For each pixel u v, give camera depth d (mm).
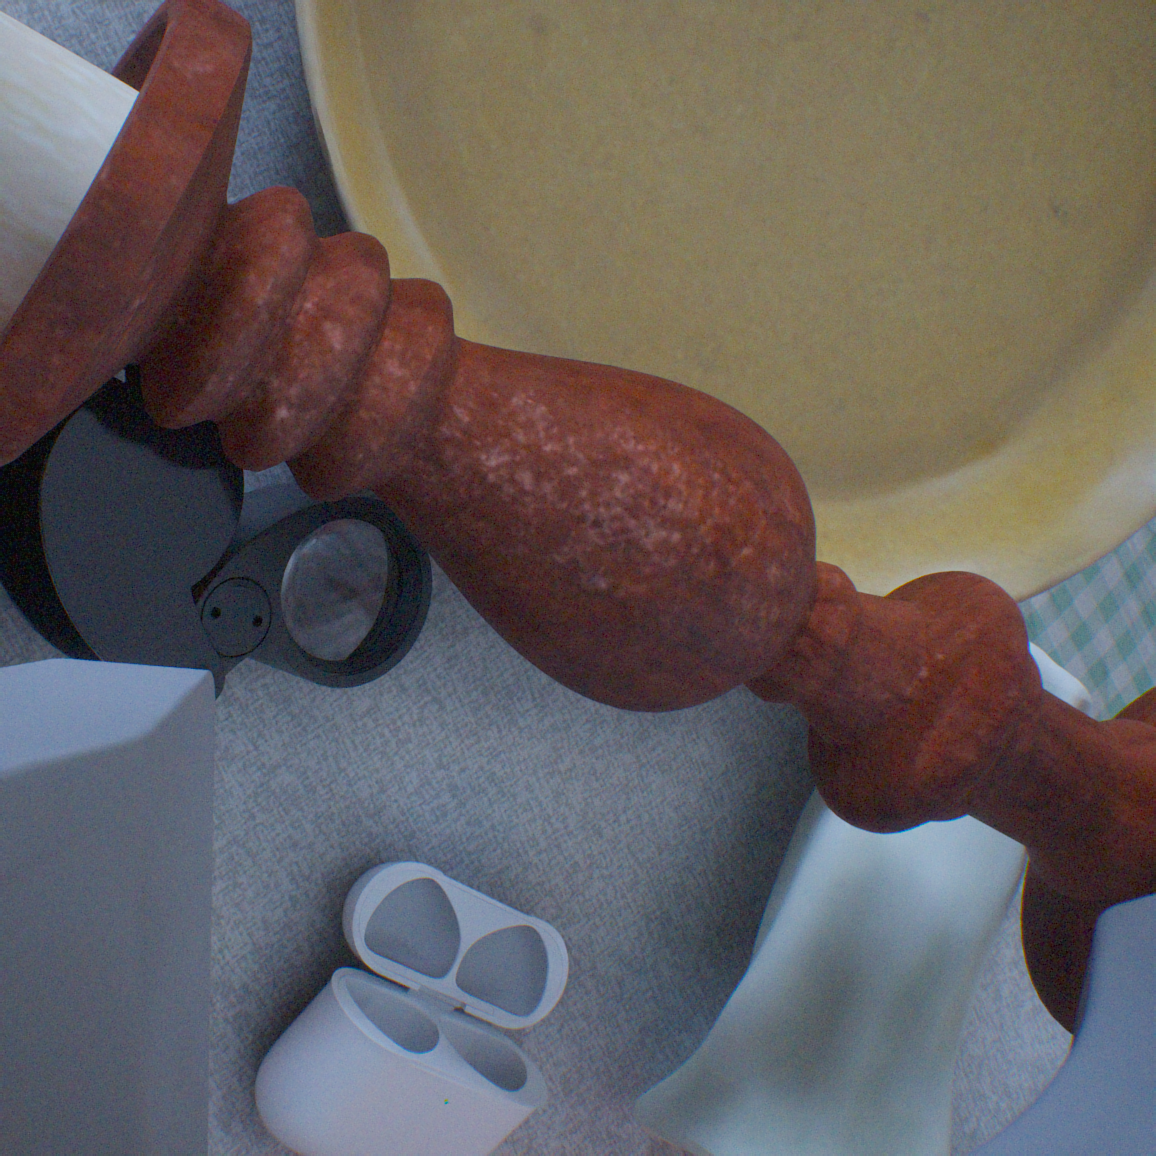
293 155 319
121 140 230
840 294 362
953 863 351
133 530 283
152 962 122
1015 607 299
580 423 270
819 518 365
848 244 361
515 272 333
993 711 288
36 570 301
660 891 377
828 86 355
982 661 291
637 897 374
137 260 231
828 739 305
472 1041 345
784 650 289
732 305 352
